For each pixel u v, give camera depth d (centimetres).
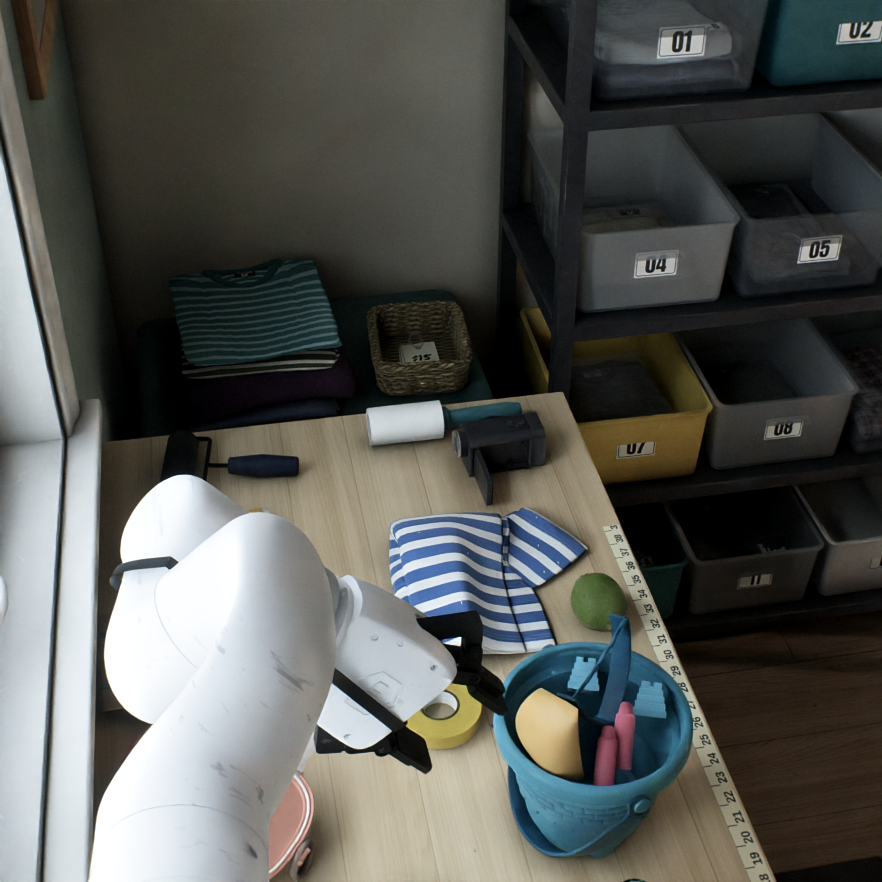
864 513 286.8
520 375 265.5
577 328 213.3
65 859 113.3
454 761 142.9
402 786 140.4
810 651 275.0
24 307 146.3
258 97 226.9
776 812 243.7
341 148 235.2
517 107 231.0
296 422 190.3
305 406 214.4
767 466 242.7
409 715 93.7
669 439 233.8
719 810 137.8
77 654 131.9
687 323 216.6
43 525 145.5
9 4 152.5
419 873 132.1
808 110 197.1
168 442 181.1
